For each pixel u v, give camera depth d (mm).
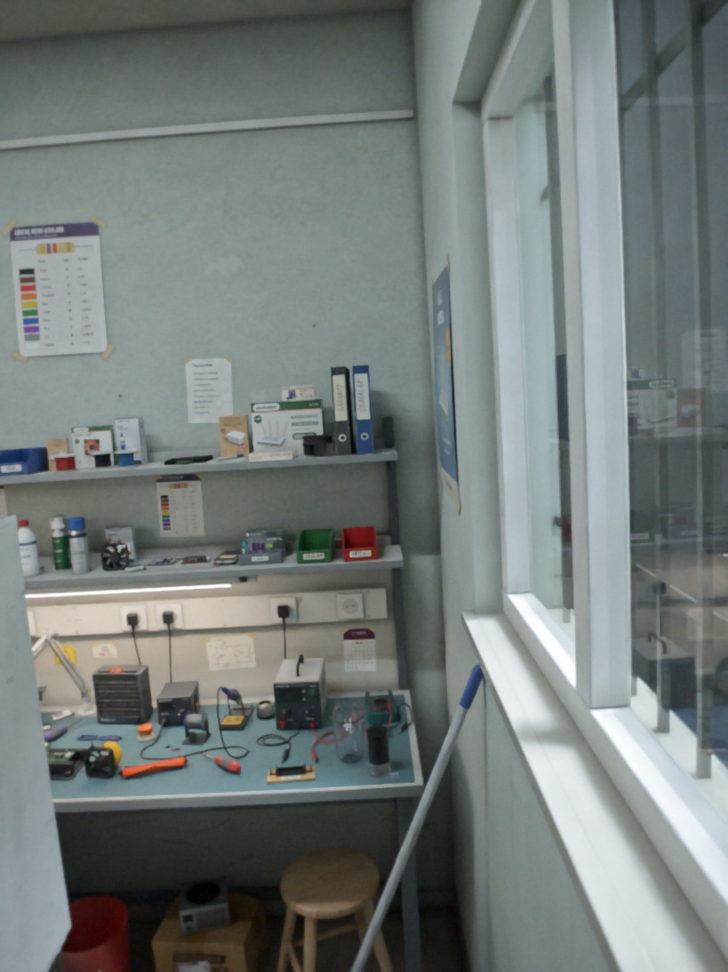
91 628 2356
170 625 2344
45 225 2273
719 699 3960
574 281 913
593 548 932
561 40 891
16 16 2069
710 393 813
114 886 2538
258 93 2230
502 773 1346
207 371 2329
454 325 1666
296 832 2510
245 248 2285
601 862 727
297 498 2375
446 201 1665
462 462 1675
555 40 916
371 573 2364
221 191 2265
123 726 2229
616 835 770
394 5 2168
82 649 2398
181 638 2392
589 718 958
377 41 2211
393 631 2386
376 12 2201
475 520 1572
